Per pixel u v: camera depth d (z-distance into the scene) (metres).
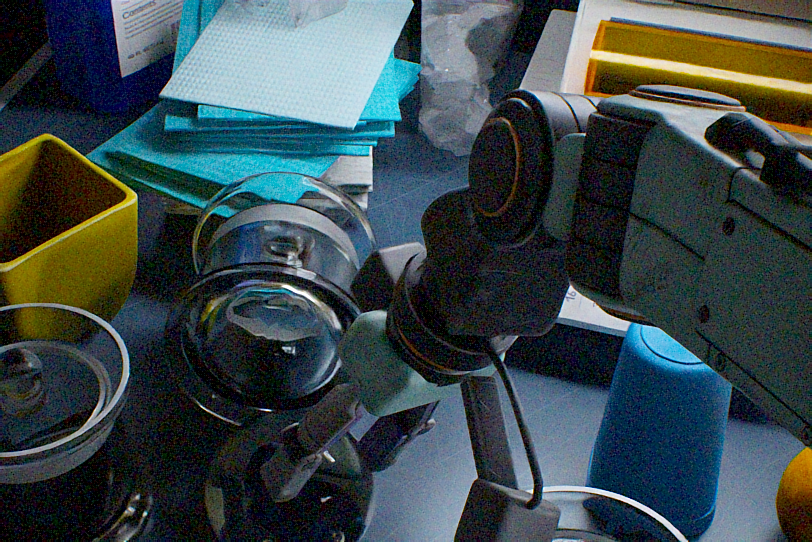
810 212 0.277
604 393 0.703
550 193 0.381
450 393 0.499
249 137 0.763
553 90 0.849
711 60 0.768
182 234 0.810
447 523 0.638
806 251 0.273
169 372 0.719
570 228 0.366
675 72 0.780
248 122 0.756
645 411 0.590
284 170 0.747
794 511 0.588
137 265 0.788
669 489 0.613
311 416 0.522
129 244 0.702
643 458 0.605
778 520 0.605
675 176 0.322
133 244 0.705
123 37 0.874
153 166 0.761
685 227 0.317
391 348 0.475
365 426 0.687
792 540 0.593
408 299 0.457
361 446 0.586
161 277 0.780
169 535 0.635
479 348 0.457
